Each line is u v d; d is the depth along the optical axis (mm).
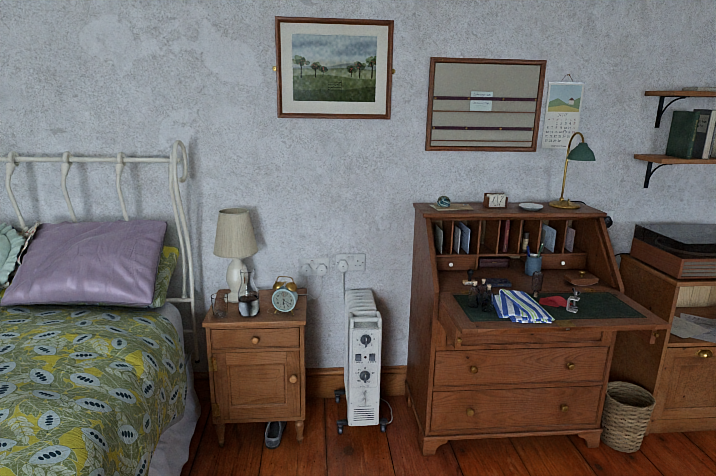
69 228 1983
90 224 2032
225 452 2178
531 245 2310
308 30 2091
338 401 2522
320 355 2535
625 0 2179
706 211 2502
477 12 2138
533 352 2092
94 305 2002
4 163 2137
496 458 2173
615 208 2453
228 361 2075
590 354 2120
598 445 2250
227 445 2222
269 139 2209
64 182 2000
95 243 1893
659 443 2288
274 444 2191
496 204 2227
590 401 2189
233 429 2328
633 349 2409
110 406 1355
